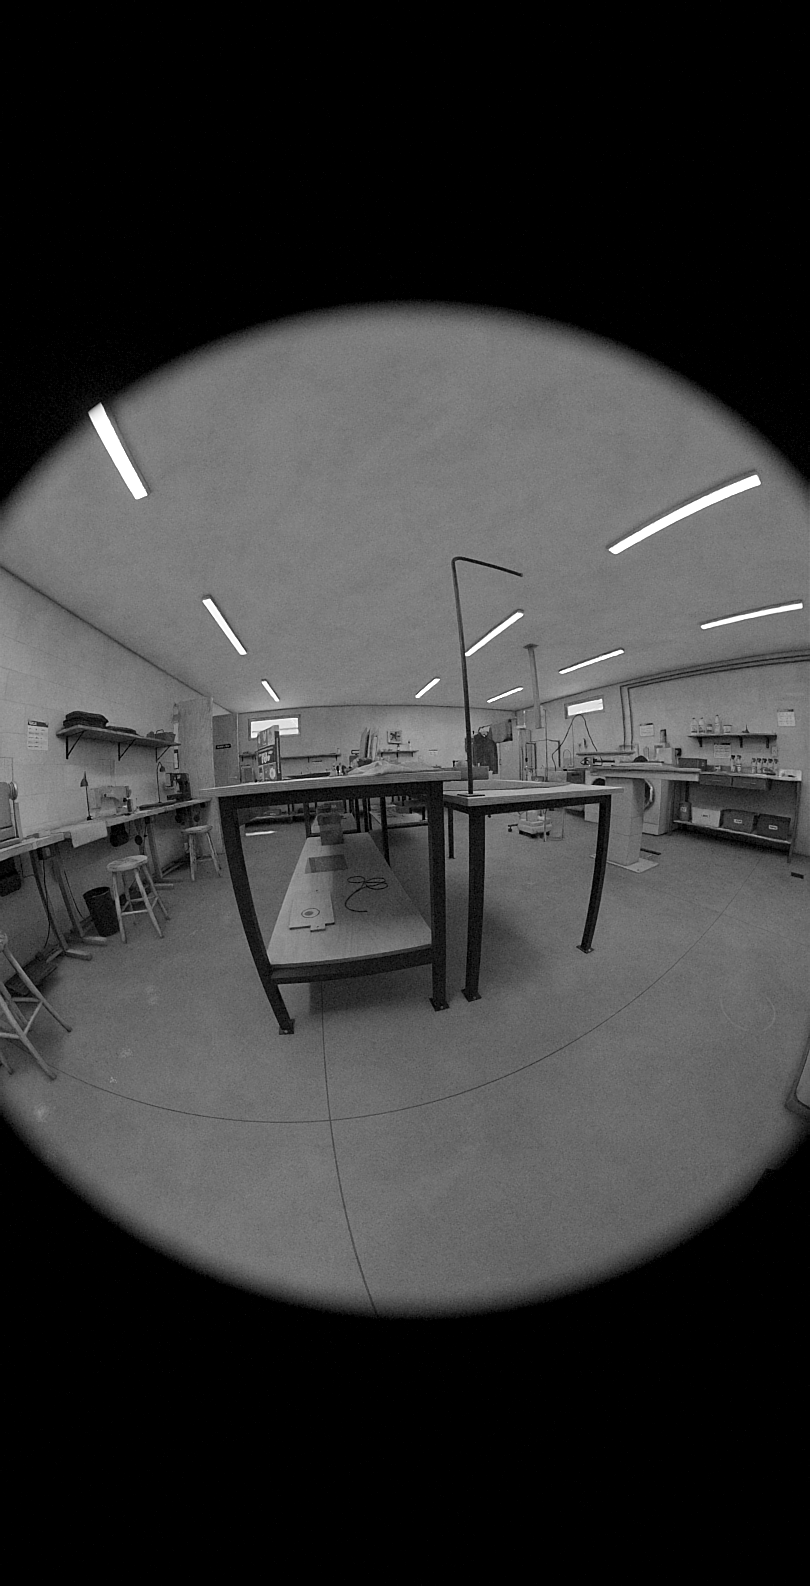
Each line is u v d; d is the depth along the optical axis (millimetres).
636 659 2794
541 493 781
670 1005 651
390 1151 368
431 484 813
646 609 1643
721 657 1931
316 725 5757
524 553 1340
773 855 1493
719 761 2402
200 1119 333
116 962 882
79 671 1060
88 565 524
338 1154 345
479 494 866
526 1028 776
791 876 1020
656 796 2900
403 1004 968
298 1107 479
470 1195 226
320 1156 331
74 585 571
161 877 2093
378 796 789
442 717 6502
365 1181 272
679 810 2802
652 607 1579
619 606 1736
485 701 6012
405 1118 476
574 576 1489
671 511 538
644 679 3373
